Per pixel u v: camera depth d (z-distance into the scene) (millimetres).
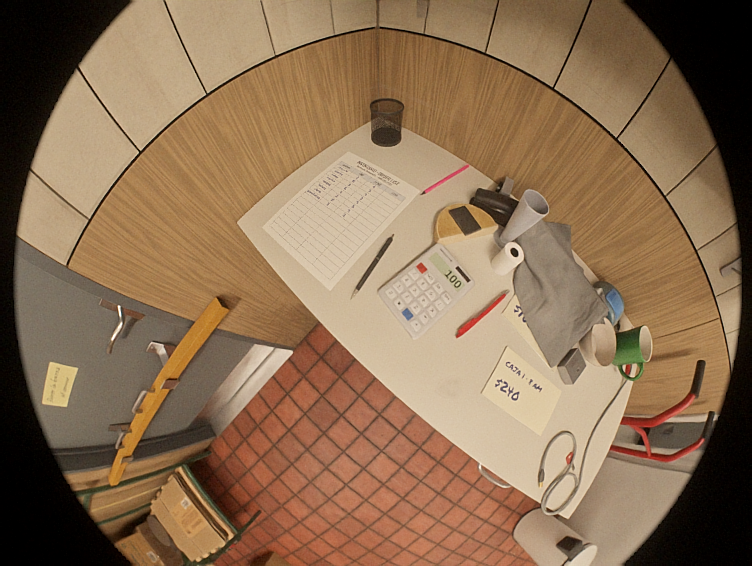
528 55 191
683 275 152
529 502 837
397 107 444
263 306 734
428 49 299
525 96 257
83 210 119
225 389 999
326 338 1281
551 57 166
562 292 339
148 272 290
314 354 1248
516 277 364
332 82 365
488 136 382
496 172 437
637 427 250
